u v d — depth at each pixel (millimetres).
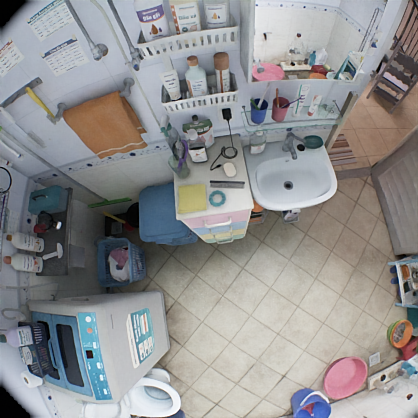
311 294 1649
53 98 593
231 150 1026
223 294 1699
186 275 1767
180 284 1744
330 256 1740
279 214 1894
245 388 1414
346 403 1181
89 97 655
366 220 1818
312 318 1581
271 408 1323
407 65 1486
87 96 647
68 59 471
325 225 1833
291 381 1406
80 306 781
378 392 1124
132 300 1149
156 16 381
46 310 757
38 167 965
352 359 1401
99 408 828
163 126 763
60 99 612
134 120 779
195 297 1703
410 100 2339
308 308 1612
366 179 1954
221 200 925
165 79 605
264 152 1153
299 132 1115
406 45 2228
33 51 373
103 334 782
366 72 686
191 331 1609
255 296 1678
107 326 827
